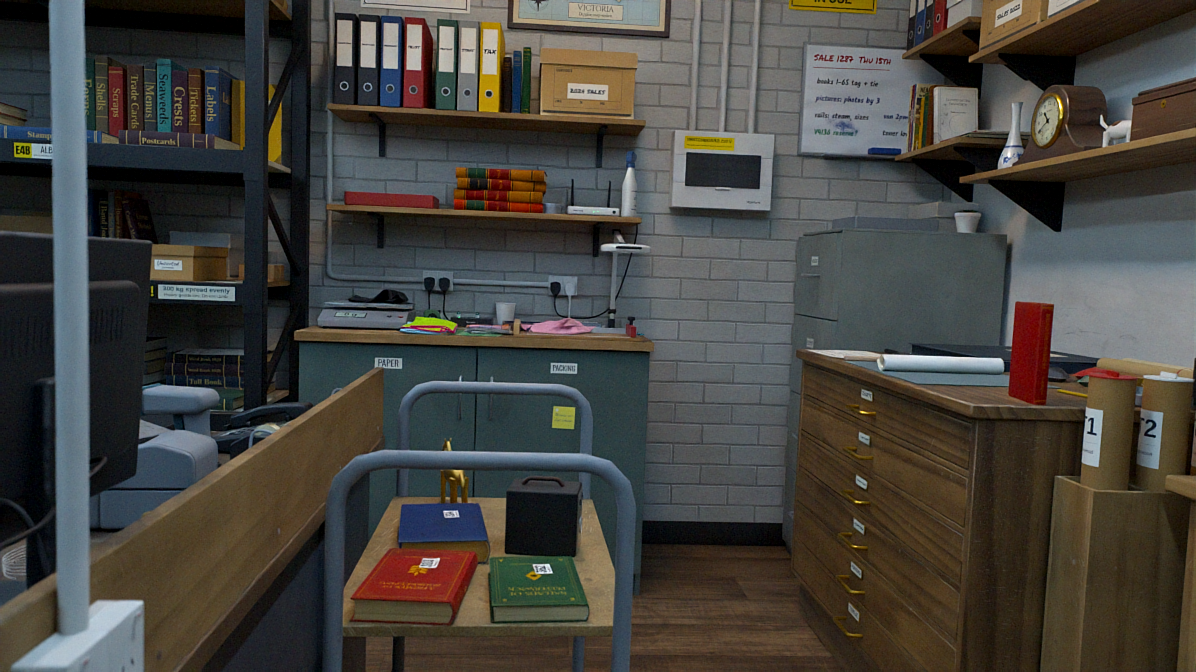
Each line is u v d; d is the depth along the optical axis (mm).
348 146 3505
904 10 3616
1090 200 2776
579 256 3606
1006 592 1842
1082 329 2793
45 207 3445
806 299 3477
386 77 3215
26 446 905
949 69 3474
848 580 2497
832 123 3619
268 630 1331
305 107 3399
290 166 3496
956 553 1881
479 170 3301
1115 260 2648
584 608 1222
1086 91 2612
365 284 3554
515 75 3294
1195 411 1830
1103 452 1718
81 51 619
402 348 2981
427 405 3003
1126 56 2634
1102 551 1701
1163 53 2482
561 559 1397
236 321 3531
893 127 3638
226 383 3261
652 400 3677
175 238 3285
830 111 3614
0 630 582
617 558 1183
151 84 3141
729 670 2573
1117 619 1714
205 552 943
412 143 3521
